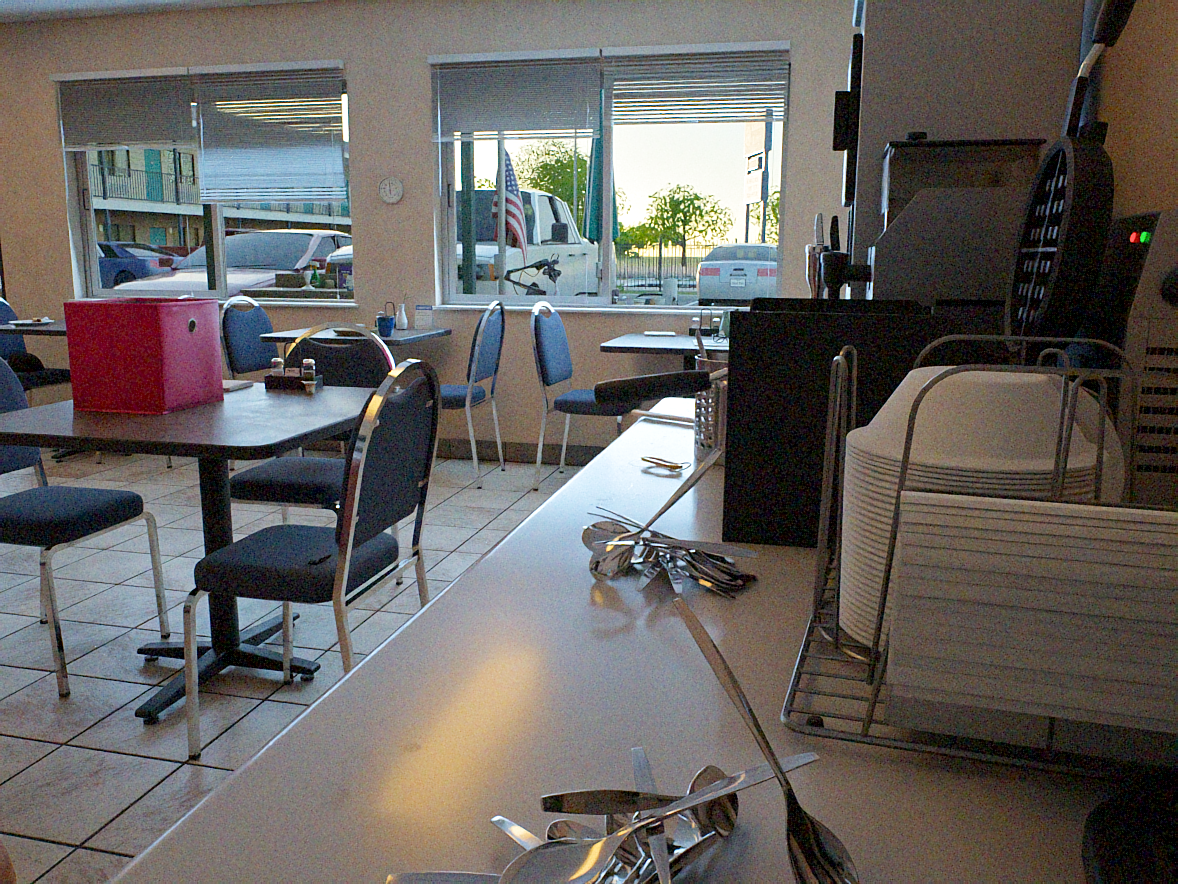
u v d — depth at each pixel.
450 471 5.206
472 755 0.478
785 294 4.938
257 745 2.289
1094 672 0.409
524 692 0.548
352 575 2.156
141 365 2.416
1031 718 0.461
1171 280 0.741
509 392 5.381
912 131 1.276
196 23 5.412
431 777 0.457
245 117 5.409
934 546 0.433
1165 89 0.984
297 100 5.328
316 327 3.331
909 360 0.777
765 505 0.826
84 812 2.002
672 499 0.745
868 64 1.274
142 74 5.480
